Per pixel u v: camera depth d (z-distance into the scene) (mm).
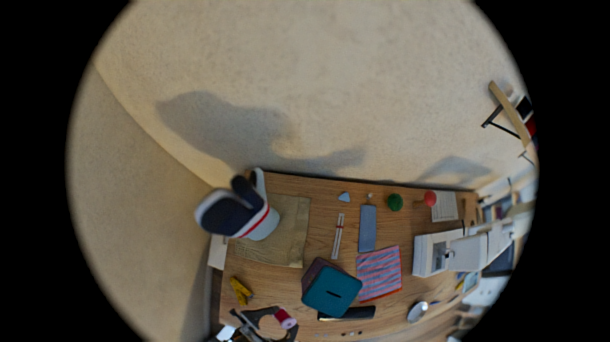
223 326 670
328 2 107
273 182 518
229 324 274
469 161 307
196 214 177
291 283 368
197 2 89
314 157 442
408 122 257
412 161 380
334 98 247
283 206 479
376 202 487
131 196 342
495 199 647
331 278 250
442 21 73
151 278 343
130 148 333
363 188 511
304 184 516
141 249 345
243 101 275
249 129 358
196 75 212
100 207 175
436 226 430
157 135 426
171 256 536
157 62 164
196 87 239
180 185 670
